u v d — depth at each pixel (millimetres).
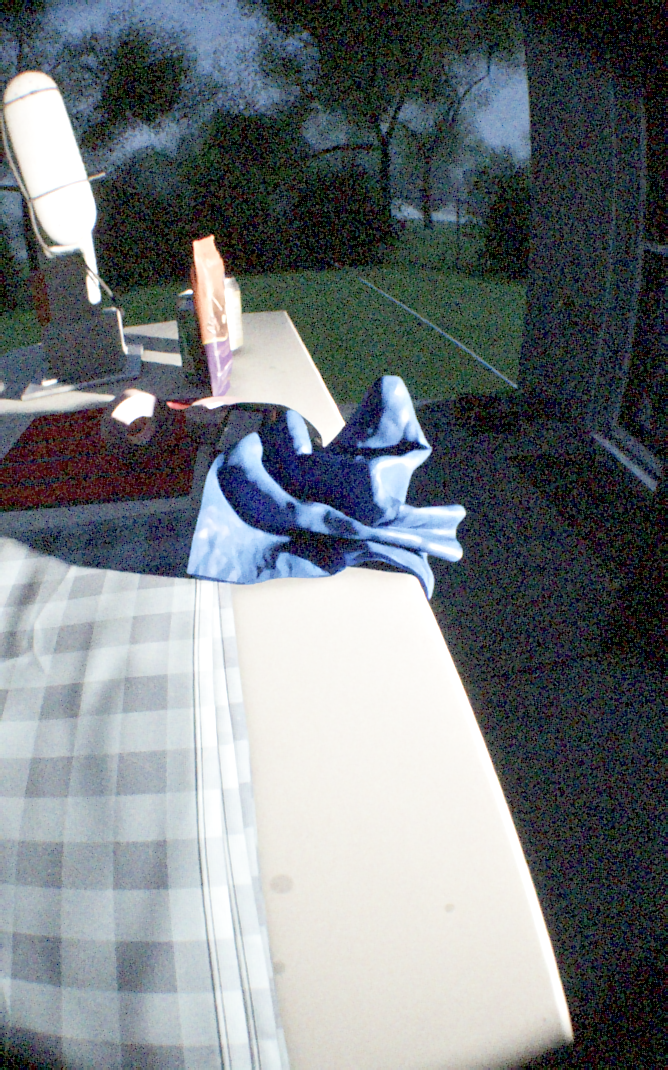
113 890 180
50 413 643
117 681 279
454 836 201
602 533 1537
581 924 622
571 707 1035
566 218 1919
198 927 167
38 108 428
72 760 237
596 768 893
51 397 695
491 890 176
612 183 1498
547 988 129
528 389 2706
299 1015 138
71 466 509
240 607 336
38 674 285
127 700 268
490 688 1115
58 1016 126
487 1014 126
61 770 231
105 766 234
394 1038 125
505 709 1062
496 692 1104
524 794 882
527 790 888
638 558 1016
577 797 849
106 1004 134
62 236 553
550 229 2083
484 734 1017
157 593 337
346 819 216
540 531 1582
